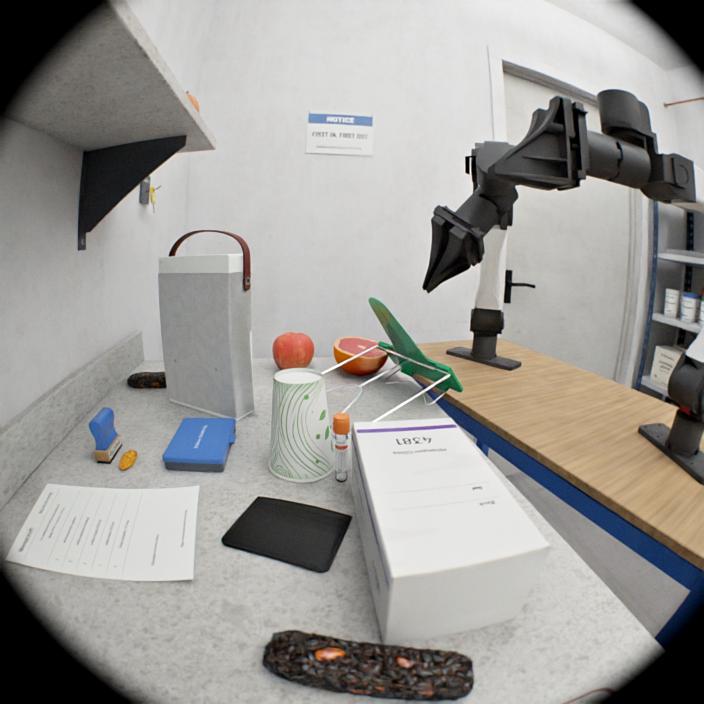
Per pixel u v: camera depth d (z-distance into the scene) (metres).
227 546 0.284
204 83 1.116
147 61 0.245
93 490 0.320
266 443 0.476
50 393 0.392
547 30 1.281
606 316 1.801
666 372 1.593
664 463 0.427
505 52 1.277
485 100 1.335
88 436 0.431
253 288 1.354
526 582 0.198
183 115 0.418
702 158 1.425
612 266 1.739
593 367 1.860
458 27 1.224
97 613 0.174
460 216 0.497
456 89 1.303
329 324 1.441
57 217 0.422
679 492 0.352
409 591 0.183
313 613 0.224
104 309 0.627
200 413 0.548
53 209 0.406
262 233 1.313
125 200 0.685
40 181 0.355
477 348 0.944
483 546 0.198
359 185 1.338
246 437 0.488
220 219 1.270
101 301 0.612
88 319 0.558
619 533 0.355
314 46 1.158
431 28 1.210
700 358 0.399
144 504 0.320
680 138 1.554
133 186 0.510
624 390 0.735
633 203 1.650
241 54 1.112
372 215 1.375
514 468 1.902
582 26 1.295
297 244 1.348
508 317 1.672
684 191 0.322
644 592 0.933
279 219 1.313
